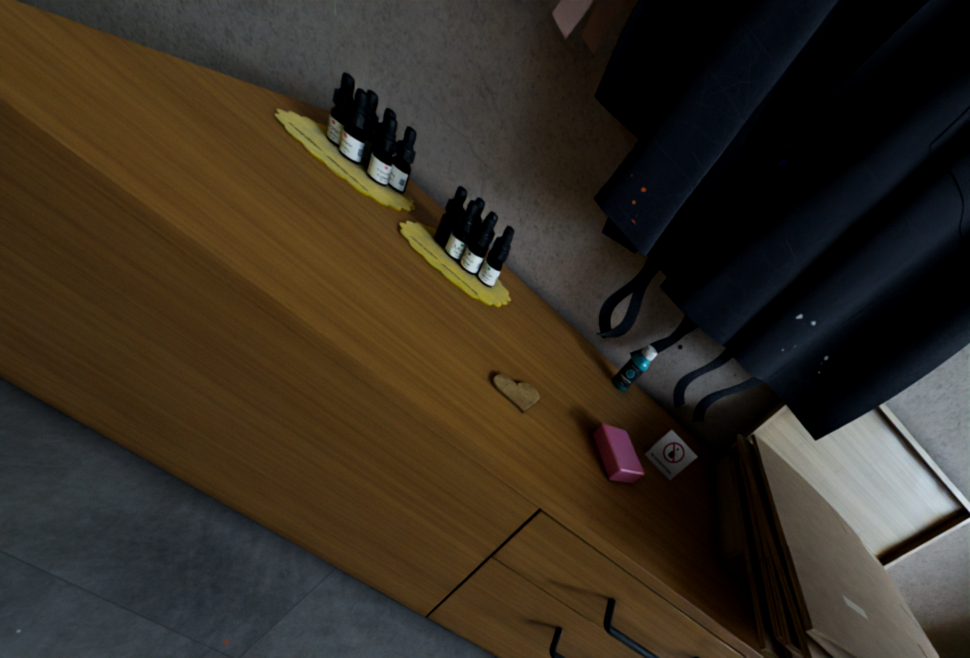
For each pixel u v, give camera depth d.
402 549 0.457
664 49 0.382
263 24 0.520
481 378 0.393
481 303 0.493
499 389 0.398
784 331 0.511
